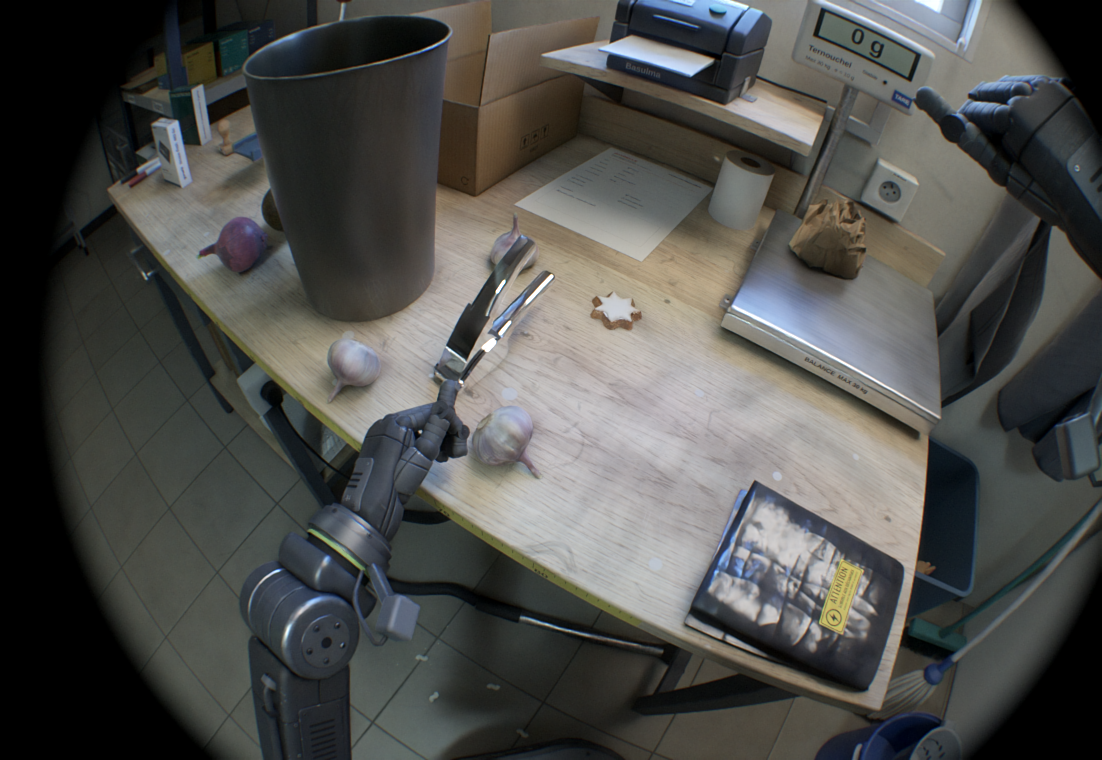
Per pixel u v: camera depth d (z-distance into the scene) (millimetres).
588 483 430
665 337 566
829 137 644
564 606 1147
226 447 1241
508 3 805
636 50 493
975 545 719
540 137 786
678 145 840
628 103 854
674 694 750
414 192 425
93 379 1233
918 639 1055
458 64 788
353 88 290
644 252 669
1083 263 530
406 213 433
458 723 893
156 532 983
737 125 541
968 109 158
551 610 1135
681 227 730
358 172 355
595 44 682
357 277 455
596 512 412
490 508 400
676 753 899
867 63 523
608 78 578
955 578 721
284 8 1034
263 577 250
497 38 535
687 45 530
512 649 1049
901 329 580
